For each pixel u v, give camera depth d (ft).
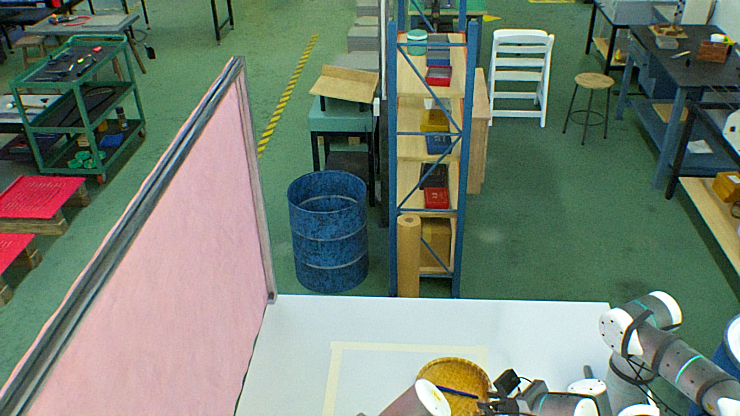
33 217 13.511
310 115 13.437
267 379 6.856
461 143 10.093
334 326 7.513
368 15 22.634
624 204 14.324
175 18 27.601
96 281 3.373
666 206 14.207
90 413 3.544
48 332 3.053
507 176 15.507
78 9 29.349
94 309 3.576
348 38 20.062
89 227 14.168
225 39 24.958
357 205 11.280
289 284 12.319
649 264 12.505
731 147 11.377
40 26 20.392
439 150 10.435
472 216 14.098
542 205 14.387
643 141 16.832
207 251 5.597
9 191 14.480
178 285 4.873
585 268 12.462
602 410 5.288
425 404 4.039
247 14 27.759
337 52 23.303
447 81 9.935
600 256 12.766
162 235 4.556
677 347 5.095
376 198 14.737
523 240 13.295
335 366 6.985
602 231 13.480
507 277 12.305
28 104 16.225
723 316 11.216
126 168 16.403
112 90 16.770
